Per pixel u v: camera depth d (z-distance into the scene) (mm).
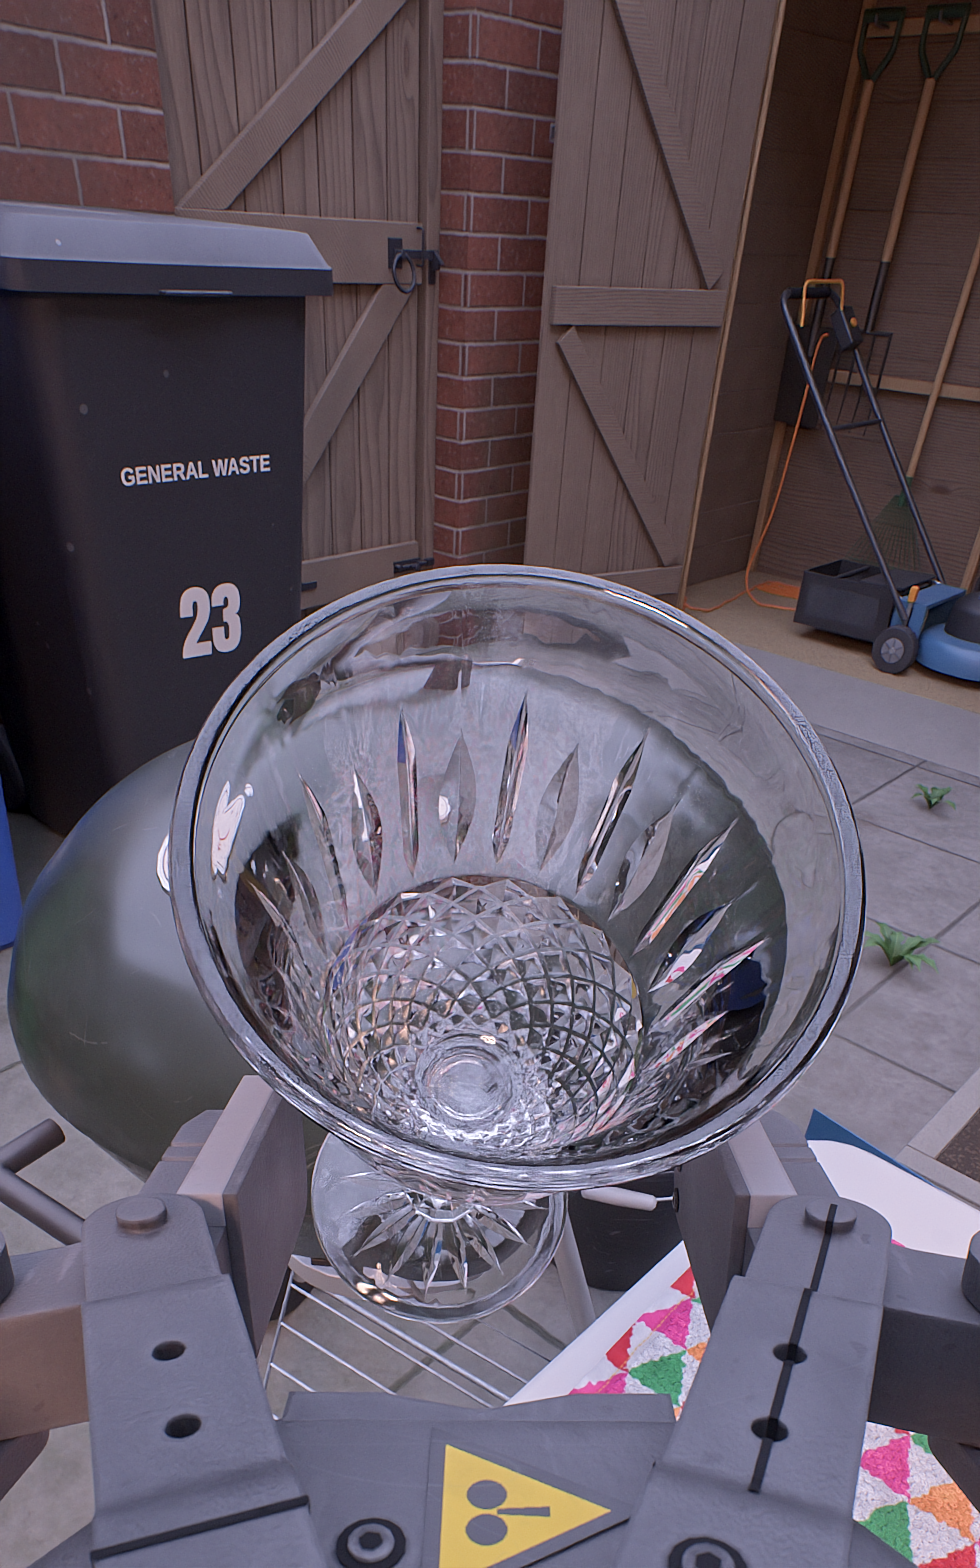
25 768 2301
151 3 2159
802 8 3153
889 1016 1998
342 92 2500
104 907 597
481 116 2649
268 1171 131
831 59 3332
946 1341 101
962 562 3814
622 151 2728
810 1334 82
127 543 1776
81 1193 1533
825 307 3746
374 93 2555
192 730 2059
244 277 1667
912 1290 105
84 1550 71
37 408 1608
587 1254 1403
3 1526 1149
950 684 3347
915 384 3644
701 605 3887
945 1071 1875
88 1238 105
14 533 1831
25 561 1852
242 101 2354
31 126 2001
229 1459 70
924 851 2547
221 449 1806
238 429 1809
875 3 3316
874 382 3722
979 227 3377
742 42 2738
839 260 3658
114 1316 84
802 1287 96
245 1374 78
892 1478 434
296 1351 1345
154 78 2110
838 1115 1765
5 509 1813
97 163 2101
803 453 4005
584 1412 84
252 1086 142
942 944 2214
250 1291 121
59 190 2075
